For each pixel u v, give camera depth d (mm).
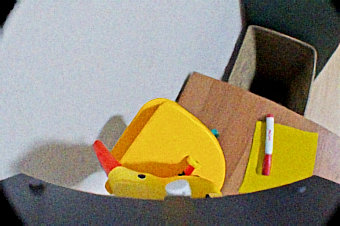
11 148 149
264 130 361
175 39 375
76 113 241
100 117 288
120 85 300
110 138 329
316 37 521
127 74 304
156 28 312
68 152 249
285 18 562
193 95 450
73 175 272
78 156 271
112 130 326
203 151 130
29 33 130
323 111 855
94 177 325
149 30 300
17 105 148
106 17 216
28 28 125
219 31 549
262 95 913
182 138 129
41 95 179
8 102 134
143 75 340
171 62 400
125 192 64
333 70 848
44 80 176
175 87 459
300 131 323
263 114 371
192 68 495
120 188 65
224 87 422
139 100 361
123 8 231
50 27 152
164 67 386
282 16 564
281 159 330
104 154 83
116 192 65
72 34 184
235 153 379
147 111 168
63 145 236
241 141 379
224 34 595
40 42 149
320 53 591
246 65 786
